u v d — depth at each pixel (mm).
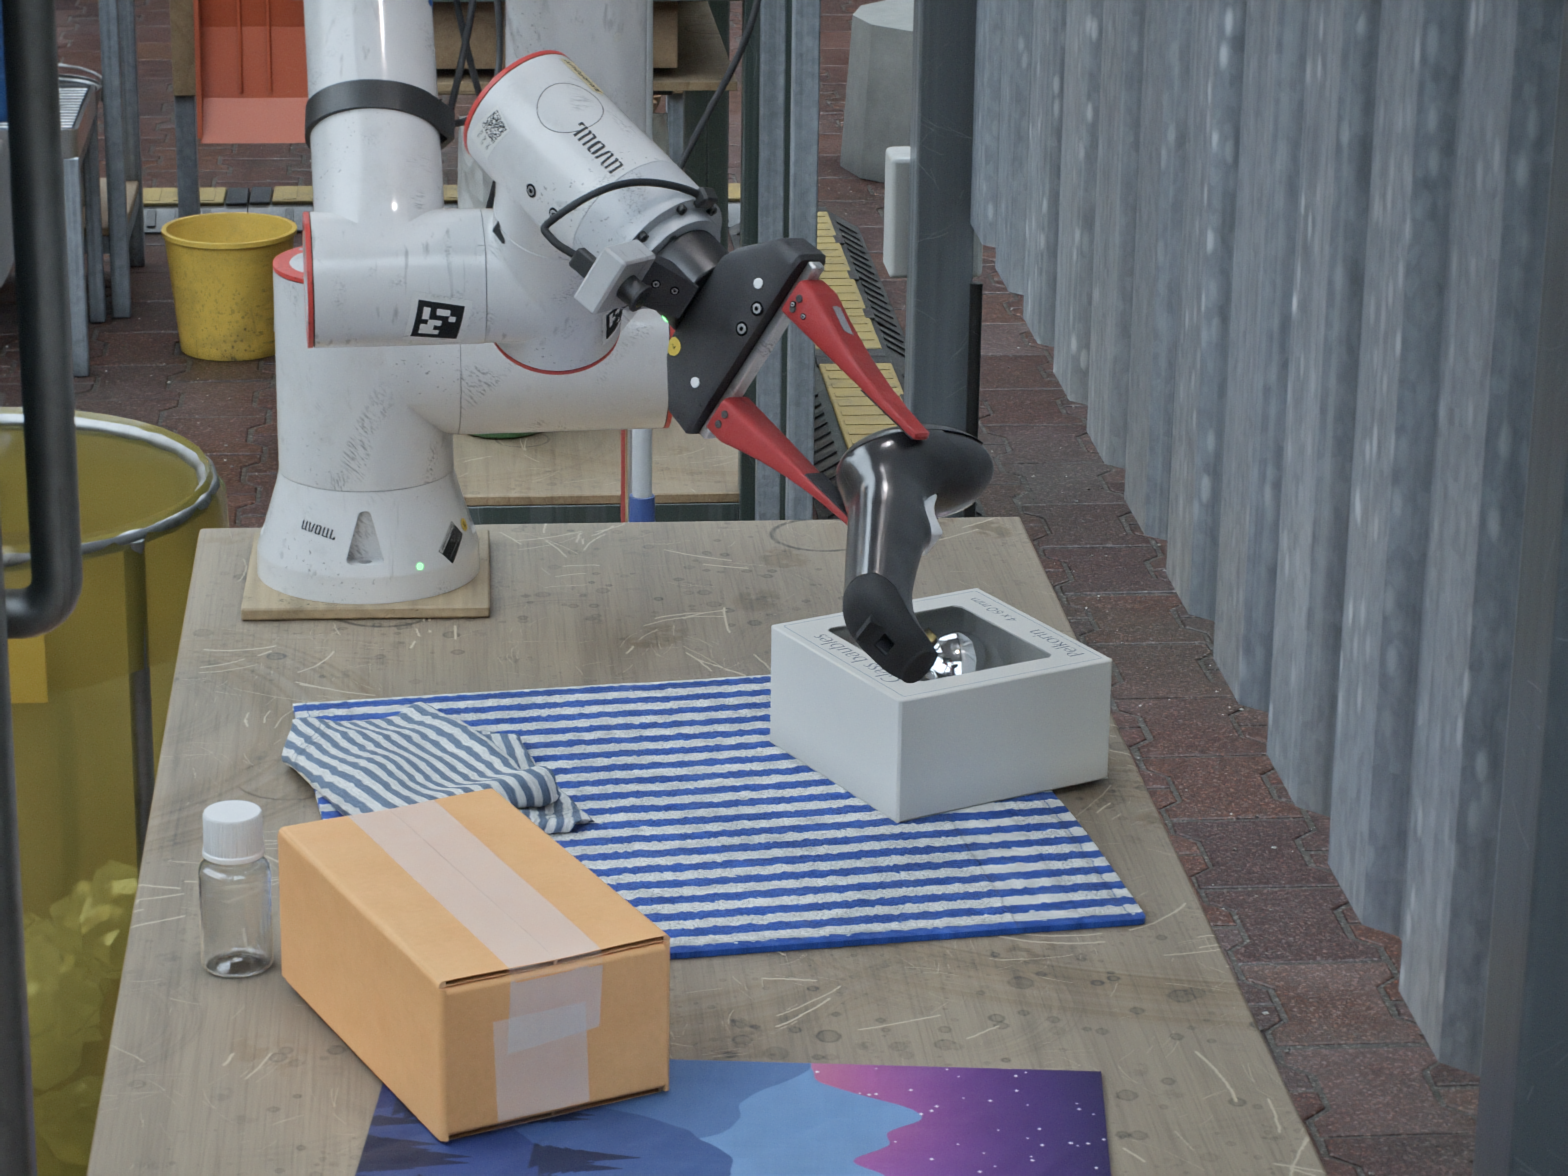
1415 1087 3855
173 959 2039
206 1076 1909
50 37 1166
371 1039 1901
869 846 2184
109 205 6480
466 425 2556
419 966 1828
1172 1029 1973
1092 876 2149
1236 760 4683
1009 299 6736
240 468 5752
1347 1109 3806
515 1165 1821
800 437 4523
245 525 5498
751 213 4965
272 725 2363
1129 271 2536
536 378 2534
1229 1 2181
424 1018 1831
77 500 1216
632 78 2491
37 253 1184
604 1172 1815
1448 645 1707
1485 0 1630
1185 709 4846
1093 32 2640
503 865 1937
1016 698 2234
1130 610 5200
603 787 2263
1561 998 1438
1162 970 2041
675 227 2129
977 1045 1953
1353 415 1938
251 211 7152
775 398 4954
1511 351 1623
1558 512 1381
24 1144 1178
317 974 1957
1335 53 1904
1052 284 2850
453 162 7689
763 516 5004
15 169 1177
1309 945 4175
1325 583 1974
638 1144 1842
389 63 2273
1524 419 1626
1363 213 1905
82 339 6182
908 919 2090
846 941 2064
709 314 2125
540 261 2212
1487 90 1629
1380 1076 3878
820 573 2647
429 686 2430
